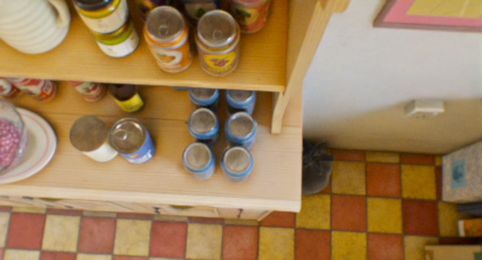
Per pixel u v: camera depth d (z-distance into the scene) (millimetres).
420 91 1206
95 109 995
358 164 1932
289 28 694
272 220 1873
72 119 989
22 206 1888
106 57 718
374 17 839
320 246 1846
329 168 1705
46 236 1857
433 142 1744
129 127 872
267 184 952
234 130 866
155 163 964
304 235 1857
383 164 1932
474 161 1669
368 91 1229
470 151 1706
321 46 972
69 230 1863
